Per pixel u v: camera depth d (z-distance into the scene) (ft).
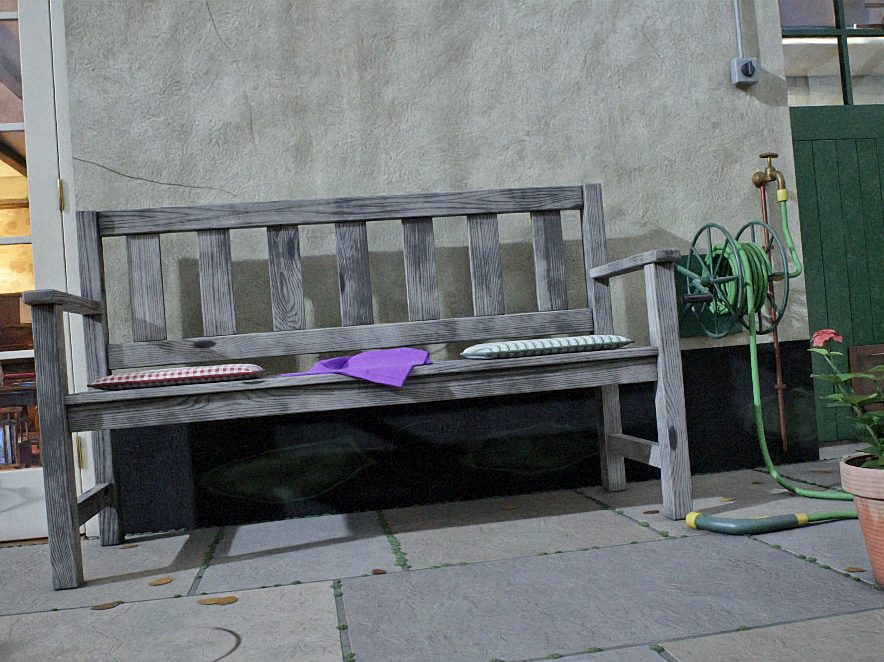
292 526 7.968
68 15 8.167
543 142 8.847
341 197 8.119
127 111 8.229
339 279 8.134
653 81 9.047
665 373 6.930
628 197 8.970
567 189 8.452
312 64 8.510
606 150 8.947
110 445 7.694
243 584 6.008
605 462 8.428
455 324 8.248
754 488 7.979
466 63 8.747
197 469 8.236
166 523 8.179
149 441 8.176
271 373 8.371
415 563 6.238
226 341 7.921
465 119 8.729
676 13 9.109
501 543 6.647
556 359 6.830
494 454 8.678
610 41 8.987
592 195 8.438
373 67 8.601
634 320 8.944
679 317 8.870
